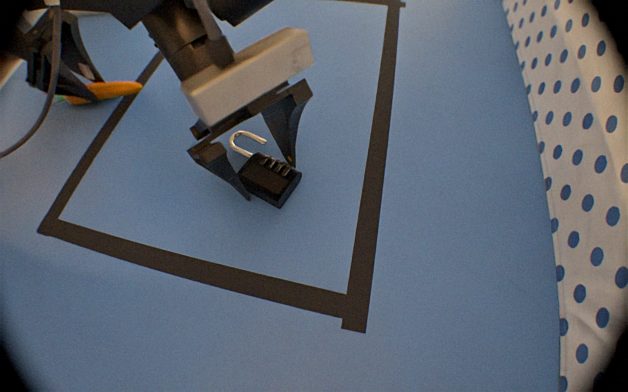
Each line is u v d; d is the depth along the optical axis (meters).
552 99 0.351
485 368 0.257
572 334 0.247
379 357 0.268
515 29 0.479
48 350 0.275
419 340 0.273
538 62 0.394
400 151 0.377
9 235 0.343
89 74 0.425
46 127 0.432
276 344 0.277
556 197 0.319
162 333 0.285
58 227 0.345
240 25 0.527
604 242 0.232
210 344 0.279
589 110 0.276
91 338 0.282
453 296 0.291
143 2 0.194
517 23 0.472
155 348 0.278
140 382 0.263
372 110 0.412
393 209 0.339
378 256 0.314
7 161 0.405
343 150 0.381
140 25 0.553
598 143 0.258
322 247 0.321
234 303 0.297
